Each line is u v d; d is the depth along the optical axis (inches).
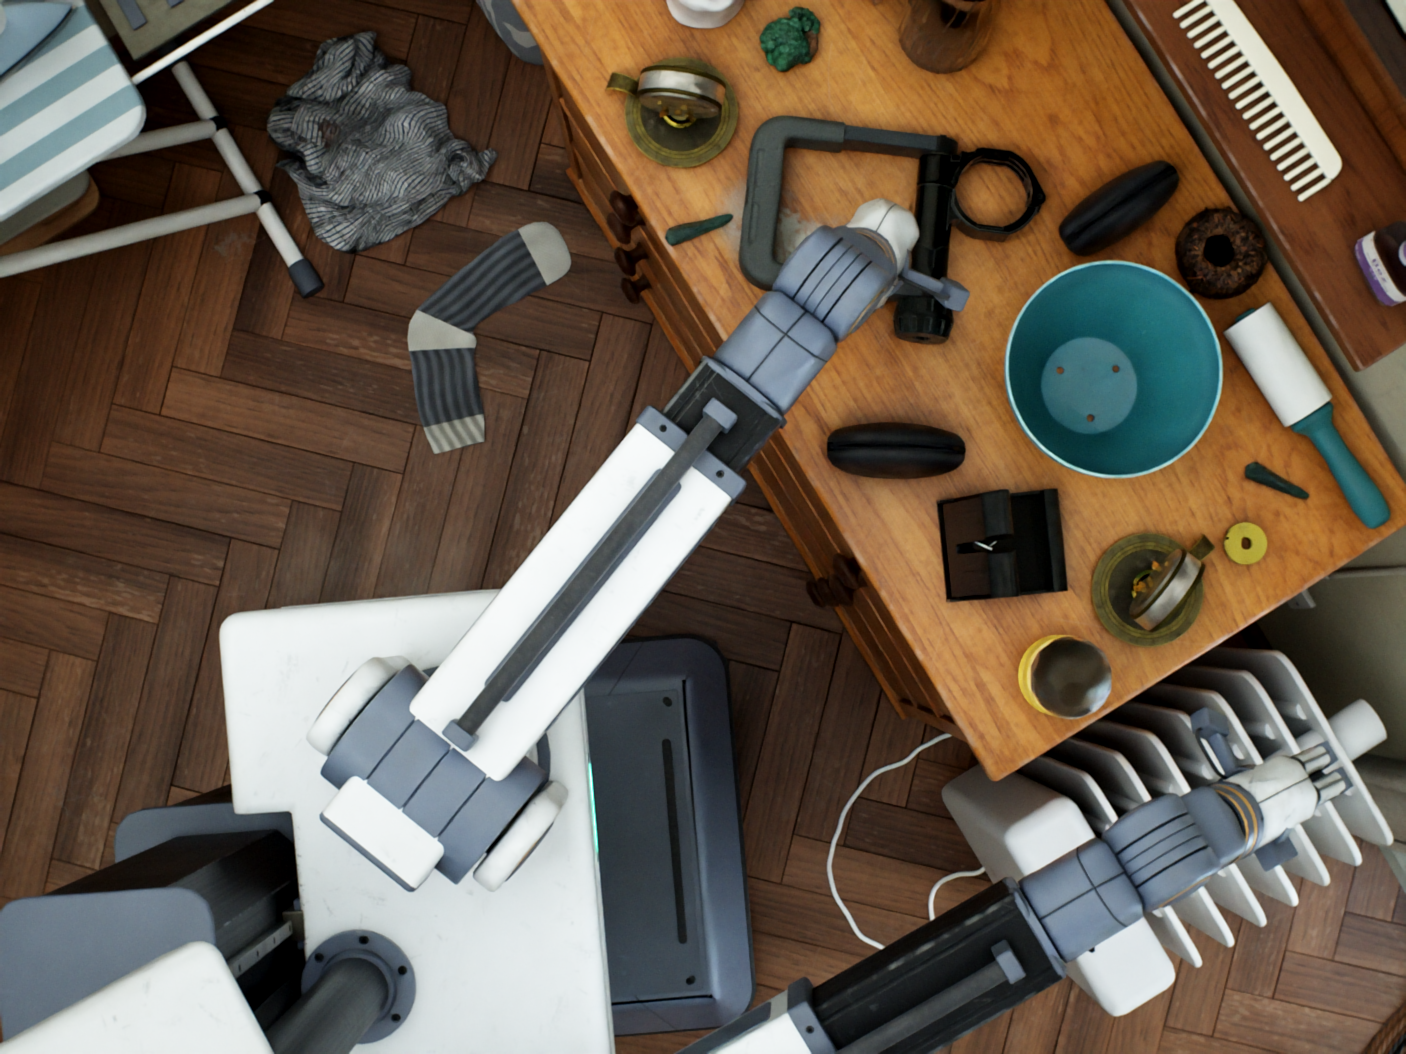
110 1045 35.70
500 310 106.19
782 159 68.97
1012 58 70.73
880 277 56.51
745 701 105.40
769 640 105.50
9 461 106.13
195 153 106.59
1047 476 70.22
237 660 62.27
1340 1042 104.56
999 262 70.48
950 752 105.24
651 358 106.03
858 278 56.27
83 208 105.97
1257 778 57.78
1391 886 104.82
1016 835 80.91
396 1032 61.84
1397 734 91.16
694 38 70.83
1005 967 52.78
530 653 54.32
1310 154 56.27
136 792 105.48
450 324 105.85
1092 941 54.59
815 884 105.06
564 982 61.86
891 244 60.66
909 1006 54.40
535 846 55.91
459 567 105.76
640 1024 96.41
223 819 68.78
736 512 105.74
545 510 105.81
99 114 71.71
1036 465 70.24
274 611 62.70
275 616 62.48
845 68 70.76
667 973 94.67
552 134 106.47
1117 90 70.66
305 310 106.26
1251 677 81.73
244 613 62.74
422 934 61.94
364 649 62.25
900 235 61.07
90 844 105.40
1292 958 104.73
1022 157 70.60
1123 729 86.56
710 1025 96.99
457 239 106.34
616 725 95.08
